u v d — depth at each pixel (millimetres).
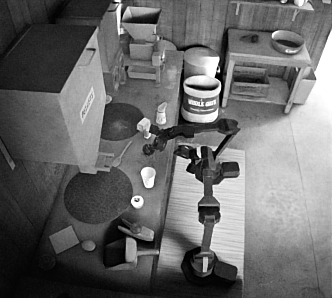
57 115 1008
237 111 3459
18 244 1335
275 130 3277
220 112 3441
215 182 2010
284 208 2655
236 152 2191
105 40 1527
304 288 2197
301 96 3488
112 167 1861
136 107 2214
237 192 1972
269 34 3208
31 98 962
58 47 1100
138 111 2187
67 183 1783
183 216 1855
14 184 1273
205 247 1487
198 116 3231
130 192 1749
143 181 1751
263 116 3415
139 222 1632
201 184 2008
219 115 3409
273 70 3602
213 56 3244
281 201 2701
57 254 1501
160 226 2181
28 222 1420
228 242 1748
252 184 2817
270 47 3032
